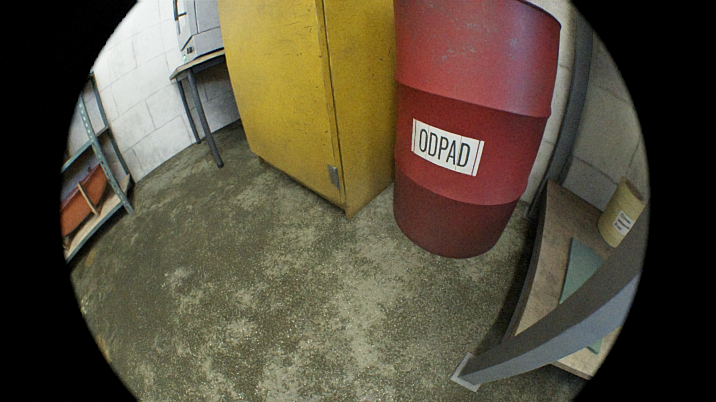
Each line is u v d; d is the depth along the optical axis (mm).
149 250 593
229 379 319
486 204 396
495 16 183
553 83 242
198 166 1027
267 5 343
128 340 311
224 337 398
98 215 623
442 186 420
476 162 351
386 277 514
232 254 586
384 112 572
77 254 524
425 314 434
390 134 639
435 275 504
